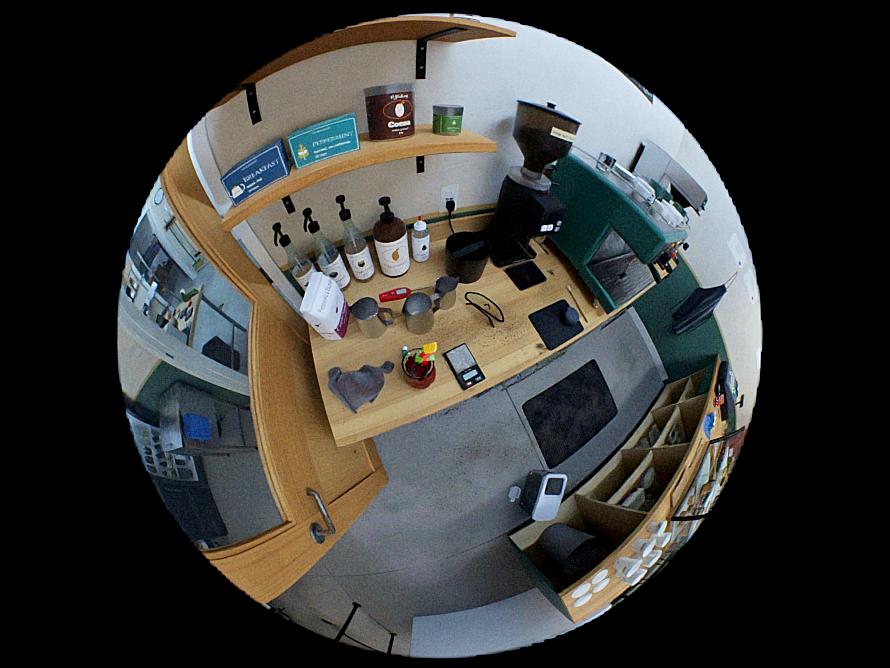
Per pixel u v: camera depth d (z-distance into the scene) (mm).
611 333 1750
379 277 754
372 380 575
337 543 945
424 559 951
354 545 959
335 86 198
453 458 1305
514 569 882
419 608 672
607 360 1629
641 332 1759
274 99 141
